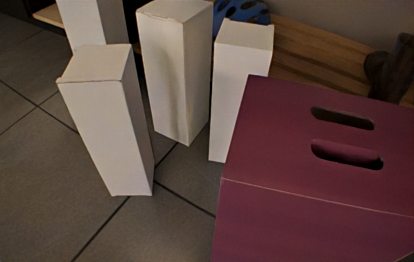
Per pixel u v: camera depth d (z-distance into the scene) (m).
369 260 0.328
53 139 0.683
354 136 0.291
